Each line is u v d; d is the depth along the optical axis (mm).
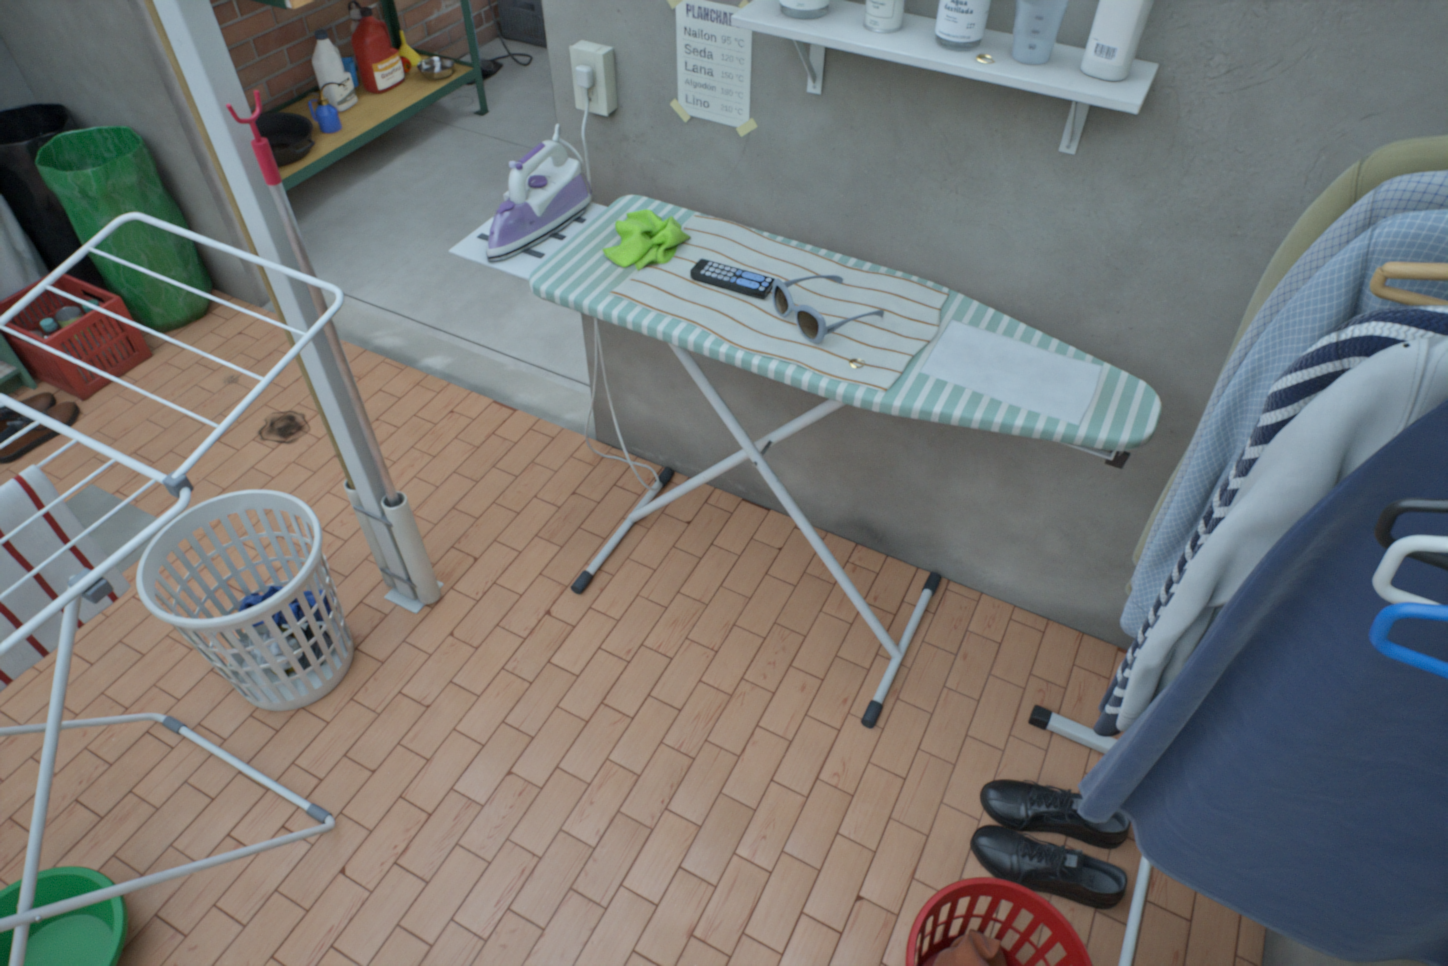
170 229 1487
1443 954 935
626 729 1985
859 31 1387
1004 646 2140
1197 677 803
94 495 2425
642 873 1777
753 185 1787
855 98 1576
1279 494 720
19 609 1282
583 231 1751
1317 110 1272
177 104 2512
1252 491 745
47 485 1258
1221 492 870
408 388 2730
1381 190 816
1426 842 804
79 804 1855
